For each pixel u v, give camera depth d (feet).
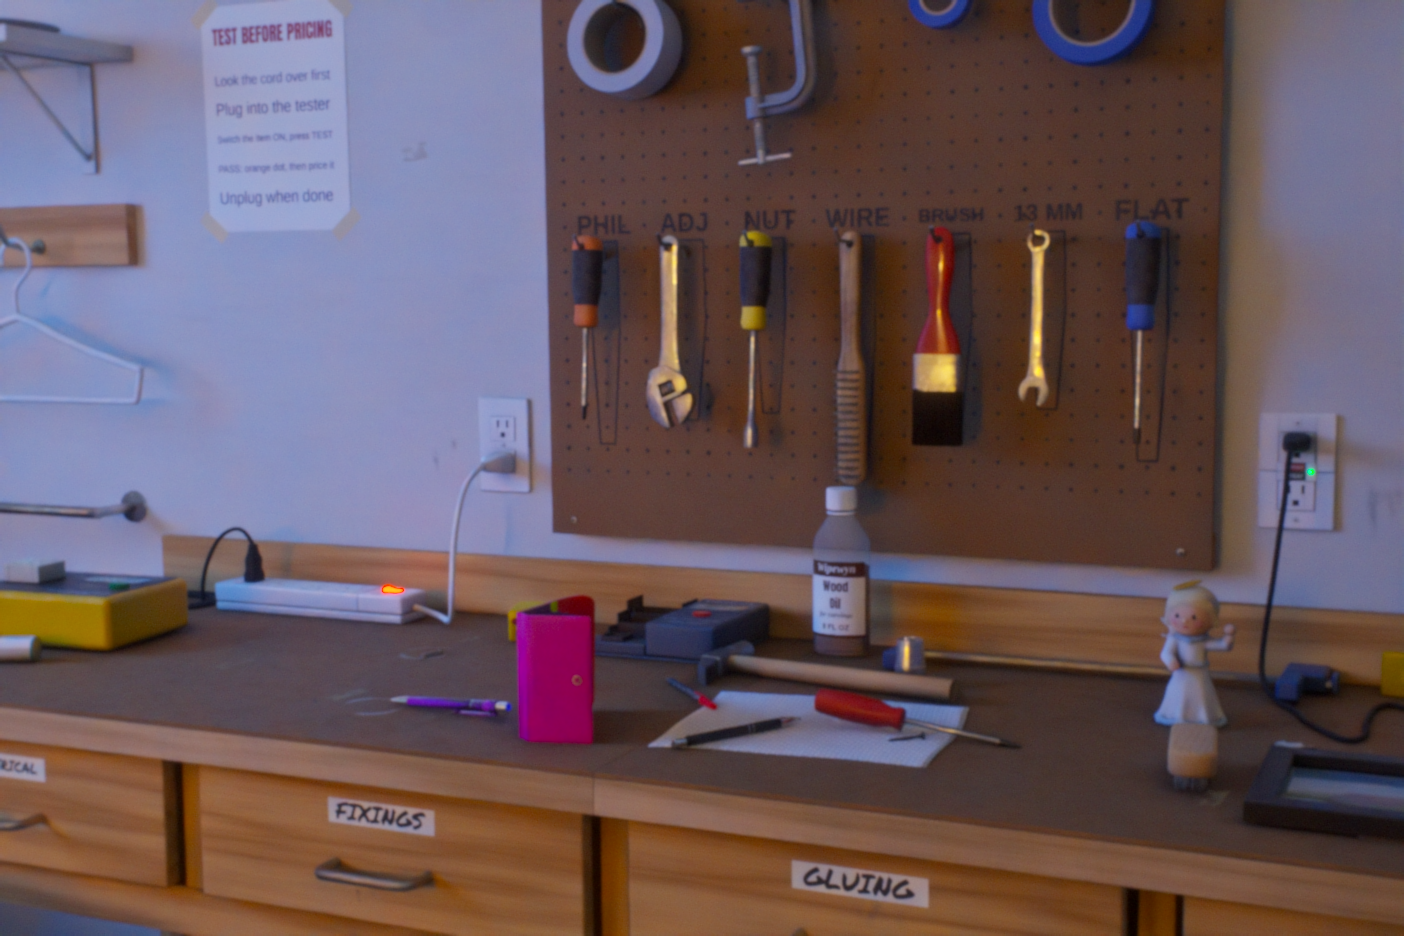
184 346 7.427
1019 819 4.149
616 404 6.503
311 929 5.180
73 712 5.331
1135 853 4.007
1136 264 5.475
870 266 6.035
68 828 5.468
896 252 5.991
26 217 7.639
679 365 6.208
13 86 7.669
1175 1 5.528
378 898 4.996
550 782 4.646
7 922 8.206
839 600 5.905
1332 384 5.523
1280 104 5.503
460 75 6.729
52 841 5.502
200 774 5.225
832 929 4.410
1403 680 5.300
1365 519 5.524
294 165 7.090
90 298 7.614
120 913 5.489
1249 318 5.607
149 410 7.542
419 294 6.909
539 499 6.776
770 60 6.111
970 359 5.921
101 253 7.486
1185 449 5.654
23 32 6.834
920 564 6.153
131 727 5.241
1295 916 3.931
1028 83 5.745
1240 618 5.593
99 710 5.328
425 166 6.837
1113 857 4.029
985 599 5.938
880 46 5.940
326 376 7.137
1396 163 5.382
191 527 7.512
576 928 4.728
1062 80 5.698
